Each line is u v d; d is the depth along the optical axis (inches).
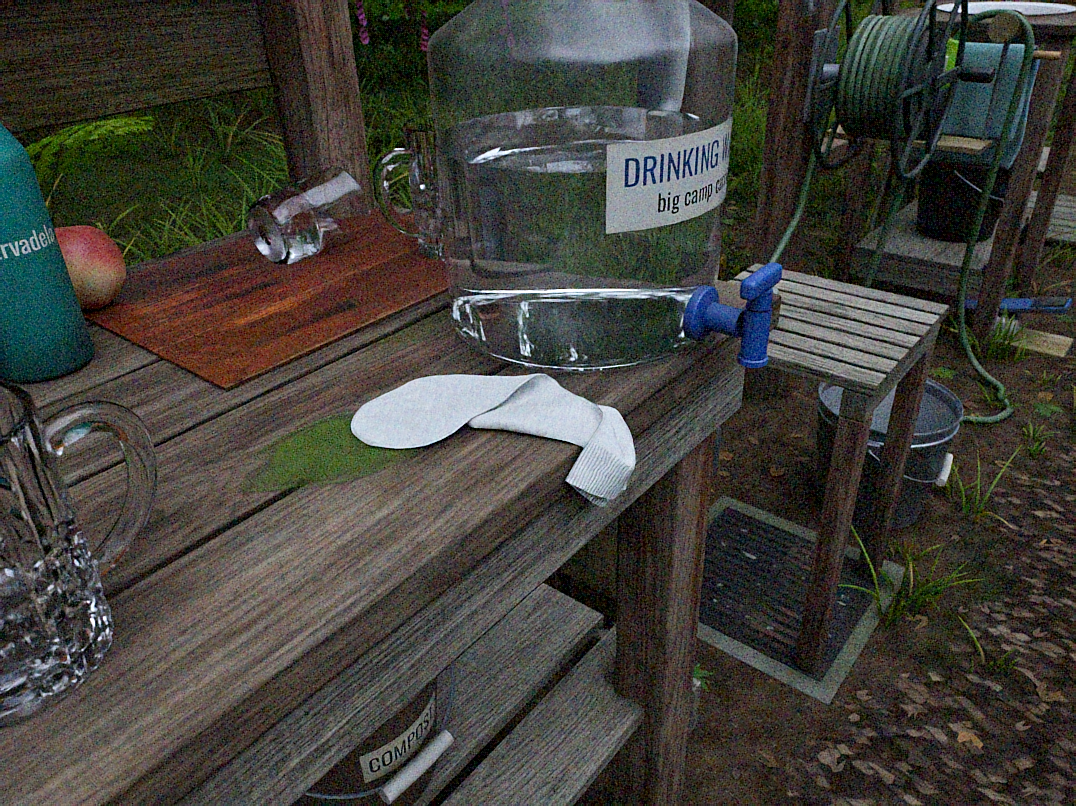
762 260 77.85
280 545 18.35
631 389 23.91
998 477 67.32
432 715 33.12
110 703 14.71
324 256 34.15
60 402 24.36
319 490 20.10
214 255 34.70
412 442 21.56
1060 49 75.42
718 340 26.52
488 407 22.63
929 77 63.22
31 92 29.44
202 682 15.06
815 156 67.32
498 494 19.72
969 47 76.89
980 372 85.61
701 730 50.49
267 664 15.38
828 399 69.02
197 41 33.48
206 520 19.22
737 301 29.11
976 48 76.54
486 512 19.16
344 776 30.55
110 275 29.09
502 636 42.07
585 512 23.62
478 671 40.15
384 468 20.83
